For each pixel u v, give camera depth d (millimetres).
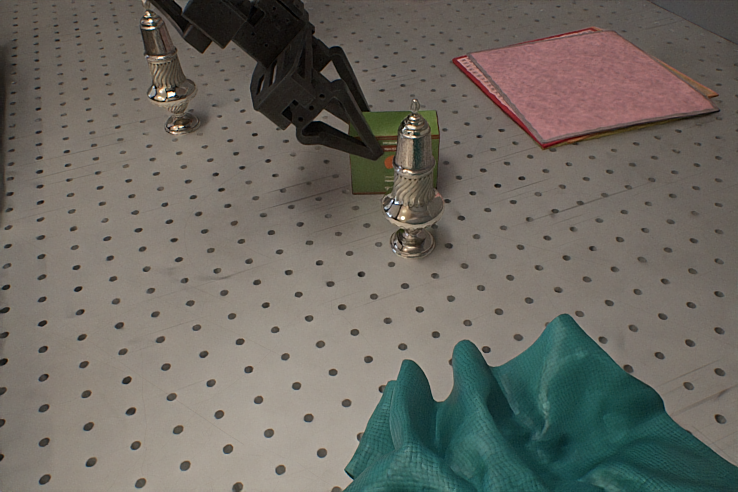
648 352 395
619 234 477
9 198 536
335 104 508
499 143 575
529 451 336
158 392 384
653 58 670
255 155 574
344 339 410
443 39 744
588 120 583
